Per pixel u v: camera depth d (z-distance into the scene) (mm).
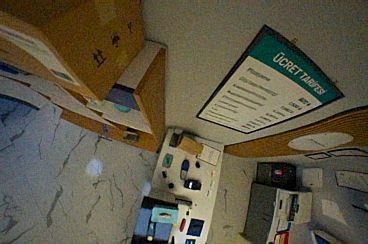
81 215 1300
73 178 1493
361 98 288
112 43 214
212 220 1760
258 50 314
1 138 1312
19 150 1310
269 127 770
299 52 257
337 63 229
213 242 1603
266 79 405
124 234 1384
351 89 273
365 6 150
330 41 195
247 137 1080
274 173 1774
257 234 1398
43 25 80
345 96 304
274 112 579
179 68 491
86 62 171
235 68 393
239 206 1942
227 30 296
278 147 1095
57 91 539
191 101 730
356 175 824
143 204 818
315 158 1148
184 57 430
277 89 430
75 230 1163
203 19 285
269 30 243
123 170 1762
